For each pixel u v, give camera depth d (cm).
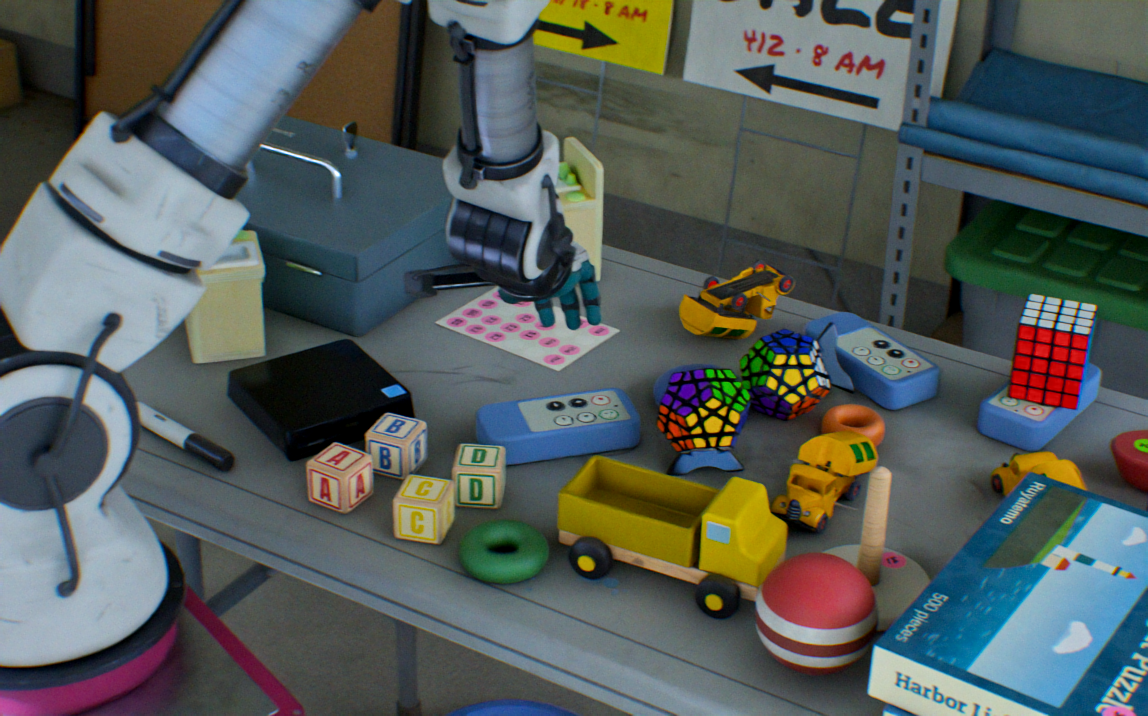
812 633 137.9
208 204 112.2
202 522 161.9
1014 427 170.5
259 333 181.2
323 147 203.1
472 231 141.5
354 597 155.6
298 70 112.7
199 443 165.9
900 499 163.8
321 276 184.4
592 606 149.8
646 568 151.5
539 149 136.6
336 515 159.9
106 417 113.1
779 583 140.0
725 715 139.6
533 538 153.4
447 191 194.2
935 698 130.9
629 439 169.0
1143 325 274.5
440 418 173.6
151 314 112.8
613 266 200.7
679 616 149.0
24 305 110.4
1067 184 271.7
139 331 112.9
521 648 147.8
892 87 315.9
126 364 113.7
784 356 171.3
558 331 187.9
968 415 176.1
